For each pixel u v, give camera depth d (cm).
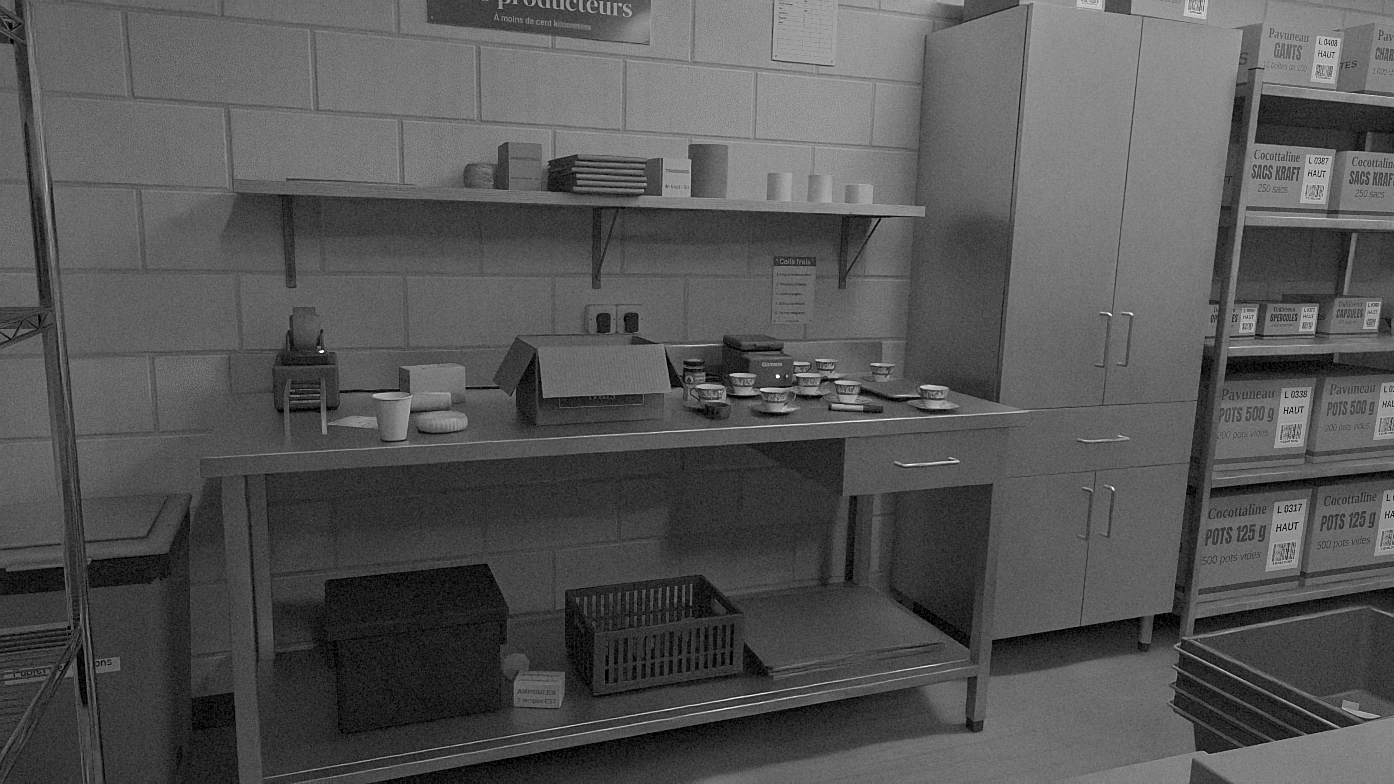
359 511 258.0
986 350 273.9
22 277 221.4
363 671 212.6
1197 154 280.3
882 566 324.3
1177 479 300.3
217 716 252.9
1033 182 261.0
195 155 229.7
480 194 228.0
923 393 241.0
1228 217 289.8
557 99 258.2
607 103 263.3
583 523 282.1
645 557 291.4
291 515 251.9
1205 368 335.6
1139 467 293.8
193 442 240.4
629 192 238.1
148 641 200.9
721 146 255.2
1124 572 299.0
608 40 260.1
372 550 261.1
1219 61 277.2
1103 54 262.0
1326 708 179.2
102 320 228.7
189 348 236.4
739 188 281.8
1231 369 334.7
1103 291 276.5
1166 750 254.3
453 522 267.9
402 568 264.9
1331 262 377.6
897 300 308.3
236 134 232.1
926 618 333.7
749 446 279.5
